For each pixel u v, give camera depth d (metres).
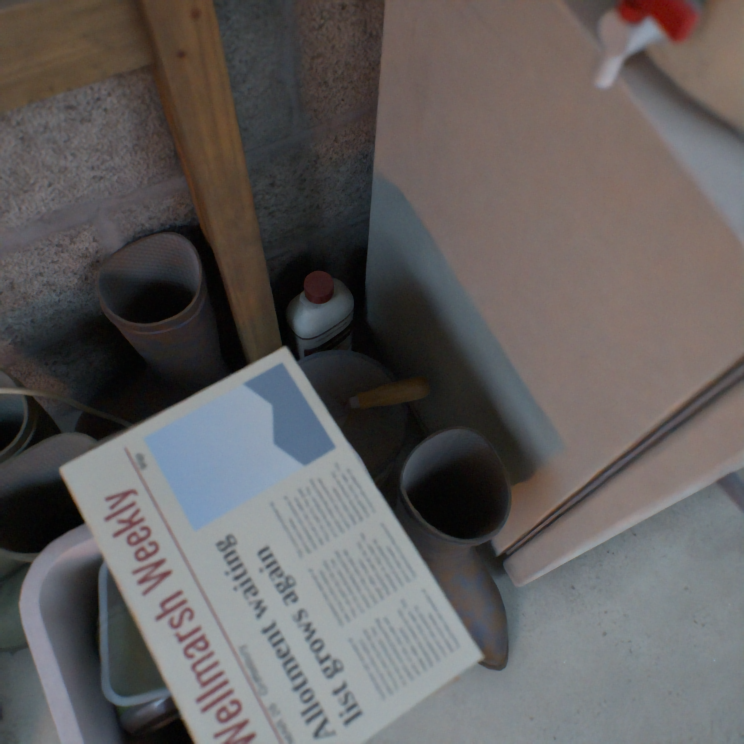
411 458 0.836
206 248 1.015
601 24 0.399
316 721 0.559
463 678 1.122
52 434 0.907
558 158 0.547
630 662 1.143
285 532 0.605
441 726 1.098
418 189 0.813
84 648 0.771
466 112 0.643
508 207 0.645
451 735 1.095
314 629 0.581
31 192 0.789
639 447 0.642
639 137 0.460
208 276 1.074
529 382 0.760
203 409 0.638
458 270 0.806
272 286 1.184
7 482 0.838
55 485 0.921
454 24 0.602
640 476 0.635
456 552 0.915
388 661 0.575
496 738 1.097
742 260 0.426
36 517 0.931
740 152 0.441
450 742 1.092
